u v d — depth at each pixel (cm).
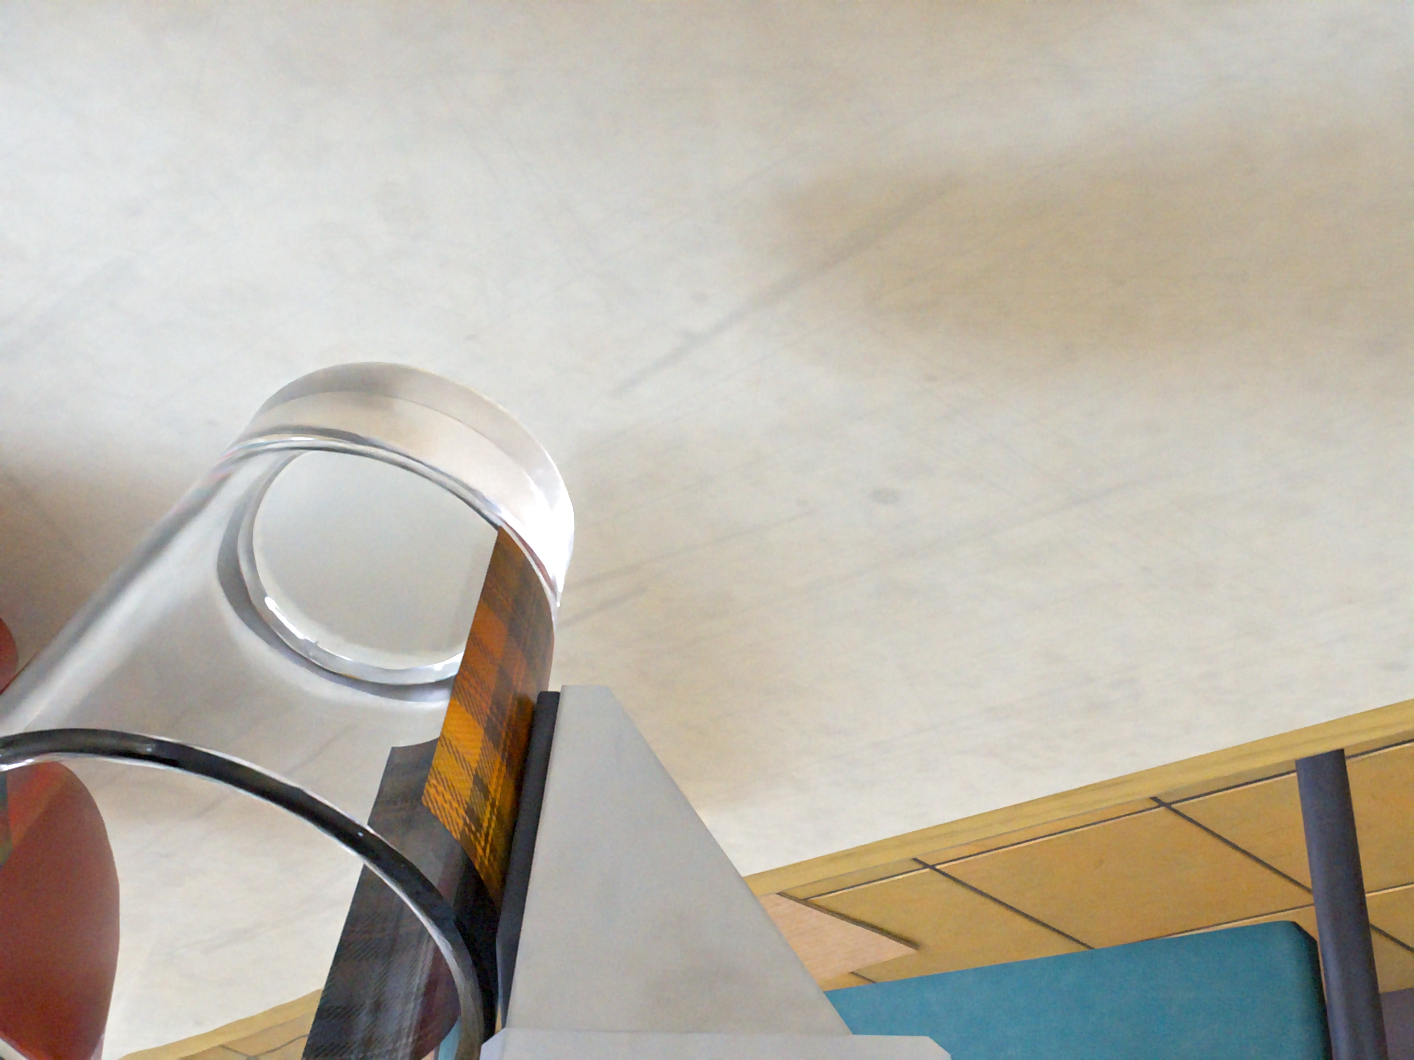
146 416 26.0
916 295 22.4
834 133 20.4
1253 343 22.6
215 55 20.3
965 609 28.2
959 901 240.0
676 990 13.9
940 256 21.8
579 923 14.6
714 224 21.7
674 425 25.0
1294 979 75.5
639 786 16.1
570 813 15.8
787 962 14.2
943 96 19.8
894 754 32.3
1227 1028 76.5
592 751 16.5
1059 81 19.4
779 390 24.2
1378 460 24.2
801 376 23.9
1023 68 19.3
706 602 28.7
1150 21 18.7
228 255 23.0
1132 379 23.3
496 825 15.9
